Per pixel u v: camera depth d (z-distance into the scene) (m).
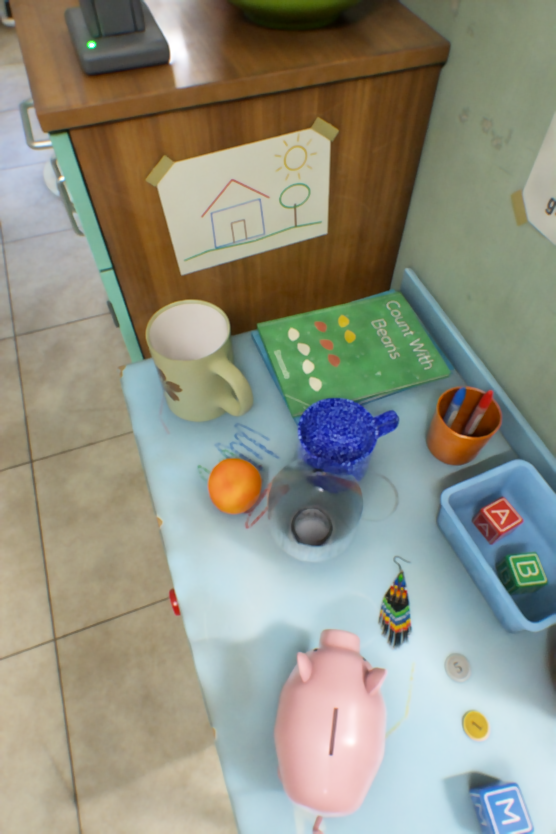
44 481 1.140
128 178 0.567
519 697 0.507
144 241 0.635
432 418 0.634
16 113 1.988
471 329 0.697
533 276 0.562
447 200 0.664
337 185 0.671
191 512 0.610
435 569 0.575
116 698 0.910
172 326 0.651
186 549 0.585
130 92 0.504
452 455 0.625
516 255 0.577
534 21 0.470
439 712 0.499
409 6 0.624
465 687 0.511
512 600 0.499
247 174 0.613
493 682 0.514
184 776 0.849
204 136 0.561
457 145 0.616
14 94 2.067
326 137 0.611
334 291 0.828
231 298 0.760
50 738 0.877
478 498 0.610
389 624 0.543
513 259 0.584
